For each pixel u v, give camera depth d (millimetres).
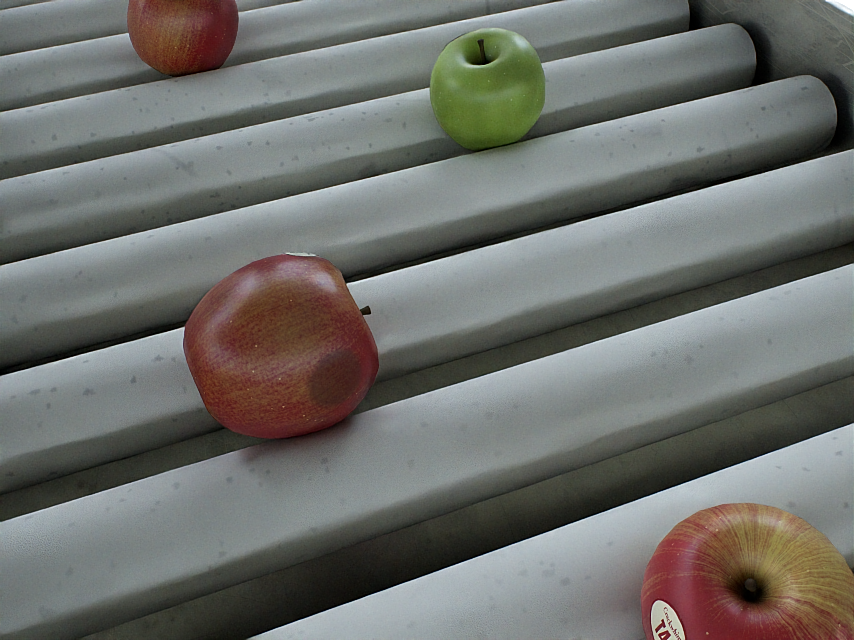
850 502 367
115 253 501
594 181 568
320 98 668
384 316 462
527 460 408
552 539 360
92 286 492
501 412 406
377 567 459
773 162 621
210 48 650
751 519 302
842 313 449
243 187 585
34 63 683
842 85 610
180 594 376
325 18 736
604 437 418
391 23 752
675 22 741
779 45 659
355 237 529
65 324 492
